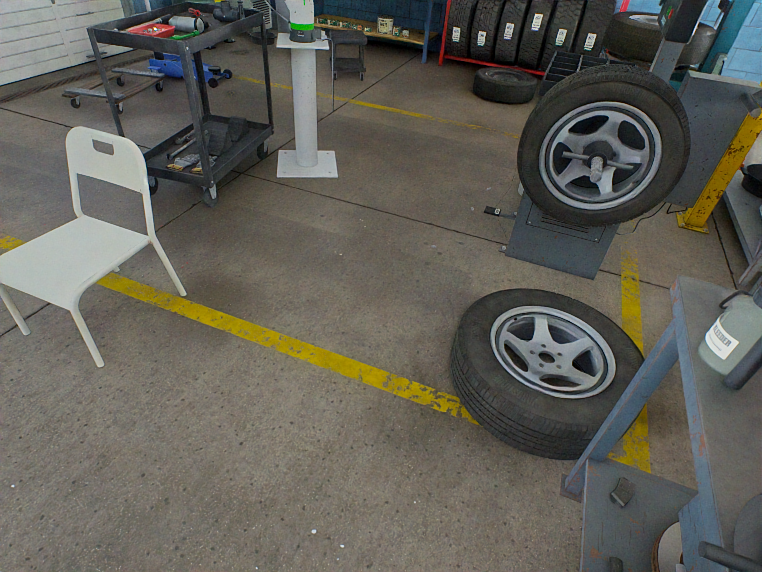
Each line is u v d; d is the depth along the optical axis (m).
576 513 1.481
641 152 1.746
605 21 4.505
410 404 1.756
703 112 1.843
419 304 2.195
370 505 1.453
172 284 2.179
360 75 4.757
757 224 2.746
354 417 1.694
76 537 1.324
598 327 1.838
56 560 1.276
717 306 0.966
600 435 1.332
